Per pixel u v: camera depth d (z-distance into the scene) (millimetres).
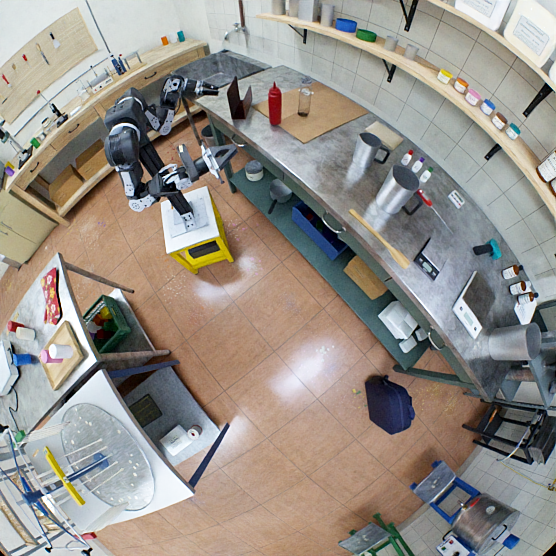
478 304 617
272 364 1448
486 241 712
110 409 650
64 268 847
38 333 728
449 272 679
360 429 1291
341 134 863
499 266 679
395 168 648
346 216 743
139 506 511
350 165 809
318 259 1438
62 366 682
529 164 359
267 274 1625
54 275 793
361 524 1006
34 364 681
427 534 665
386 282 827
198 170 624
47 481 324
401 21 433
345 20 533
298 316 1536
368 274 1218
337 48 757
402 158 827
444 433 1215
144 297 1591
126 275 1645
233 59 1233
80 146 1718
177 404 1210
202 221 1216
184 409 1202
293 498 1137
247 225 1739
